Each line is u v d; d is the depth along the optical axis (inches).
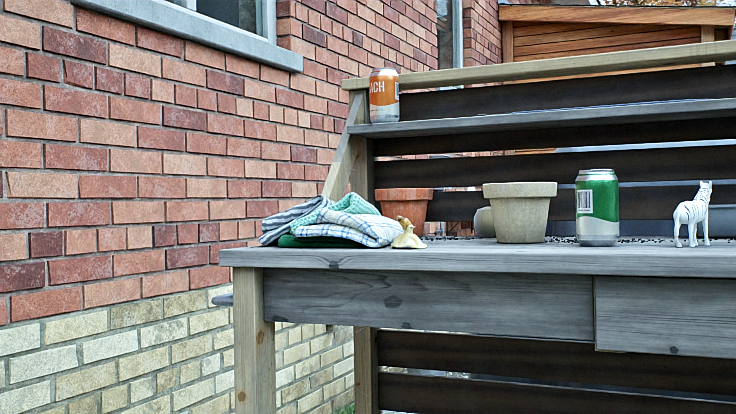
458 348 65.50
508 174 63.46
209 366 97.01
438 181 66.12
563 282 42.37
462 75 62.85
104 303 80.20
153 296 87.72
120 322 82.38
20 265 70.38
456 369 65.60
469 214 64.95
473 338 64.92
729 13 215.83
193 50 95.10
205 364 96.24
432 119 60.40
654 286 39.70
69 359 75.67
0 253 68.44
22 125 70.90
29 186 71.54
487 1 232.48
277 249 49.05
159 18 87.40
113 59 82.05
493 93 63.94
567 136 61.37
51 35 74.31
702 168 57.19
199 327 95.24
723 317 38.35
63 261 75.15
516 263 41.59
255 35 113.64
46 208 73.58
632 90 59.23
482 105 64.36
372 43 148.47
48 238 73.43
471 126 59.07
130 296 83.84
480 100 64.43
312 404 122.70
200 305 95.55
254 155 107.82
